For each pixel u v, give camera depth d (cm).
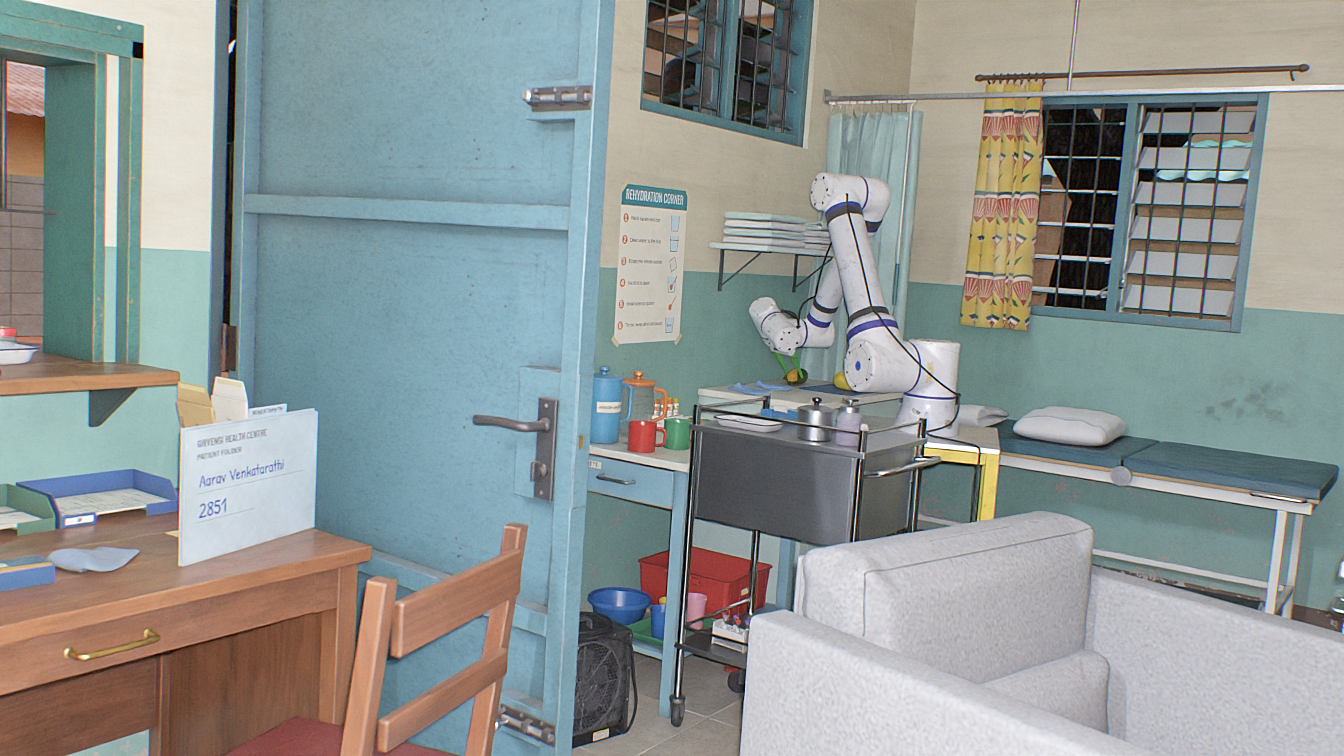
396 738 155.2
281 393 242.5
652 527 390.7
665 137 370.6
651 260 372.0
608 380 337.0
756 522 301.3
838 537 287.8
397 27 214.1
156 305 234.2
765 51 600.6
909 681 172.8
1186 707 223.5
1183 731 223.6
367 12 219.3
